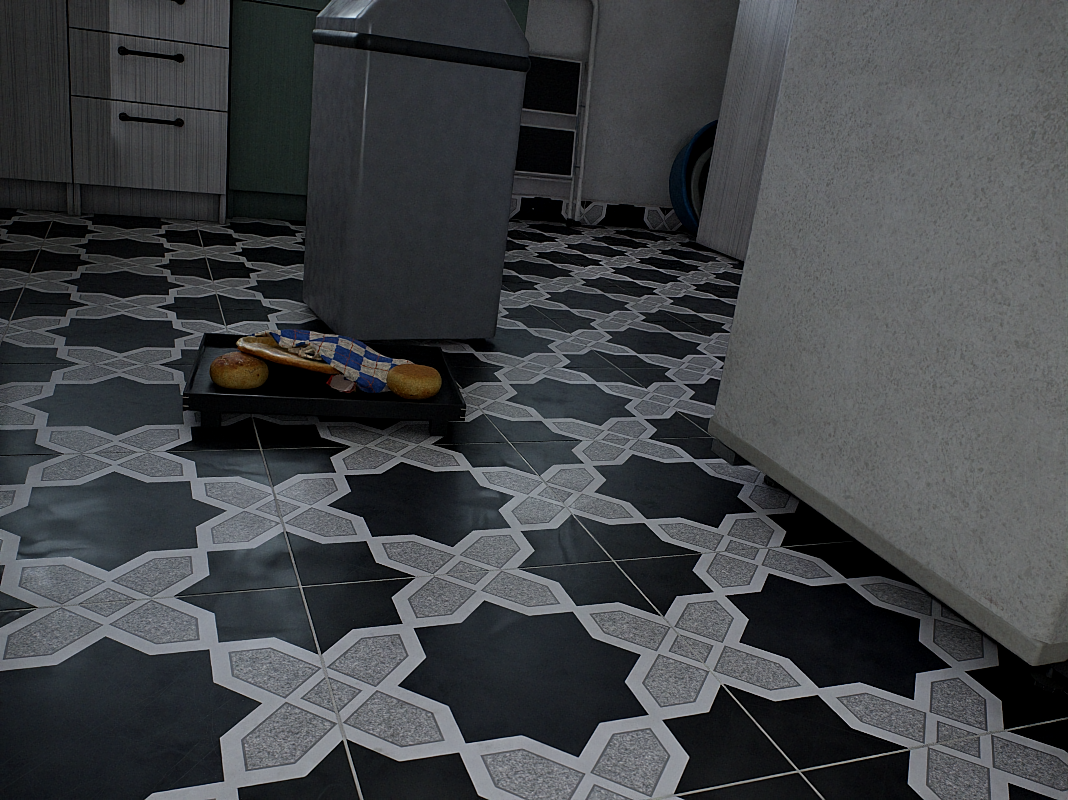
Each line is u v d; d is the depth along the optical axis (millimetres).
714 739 935
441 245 2027
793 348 1351
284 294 2358
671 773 880
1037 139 981
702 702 990
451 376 1726
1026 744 994
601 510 1404
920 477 1132
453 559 1207
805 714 993
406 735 882
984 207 1043
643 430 1758
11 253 2390
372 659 986
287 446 1476
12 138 2792
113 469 1322
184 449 1415
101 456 1356
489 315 2141
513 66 1956
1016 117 1004
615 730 928
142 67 2852
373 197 1921
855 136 1230
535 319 2451
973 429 1060
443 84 1907
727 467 1635
